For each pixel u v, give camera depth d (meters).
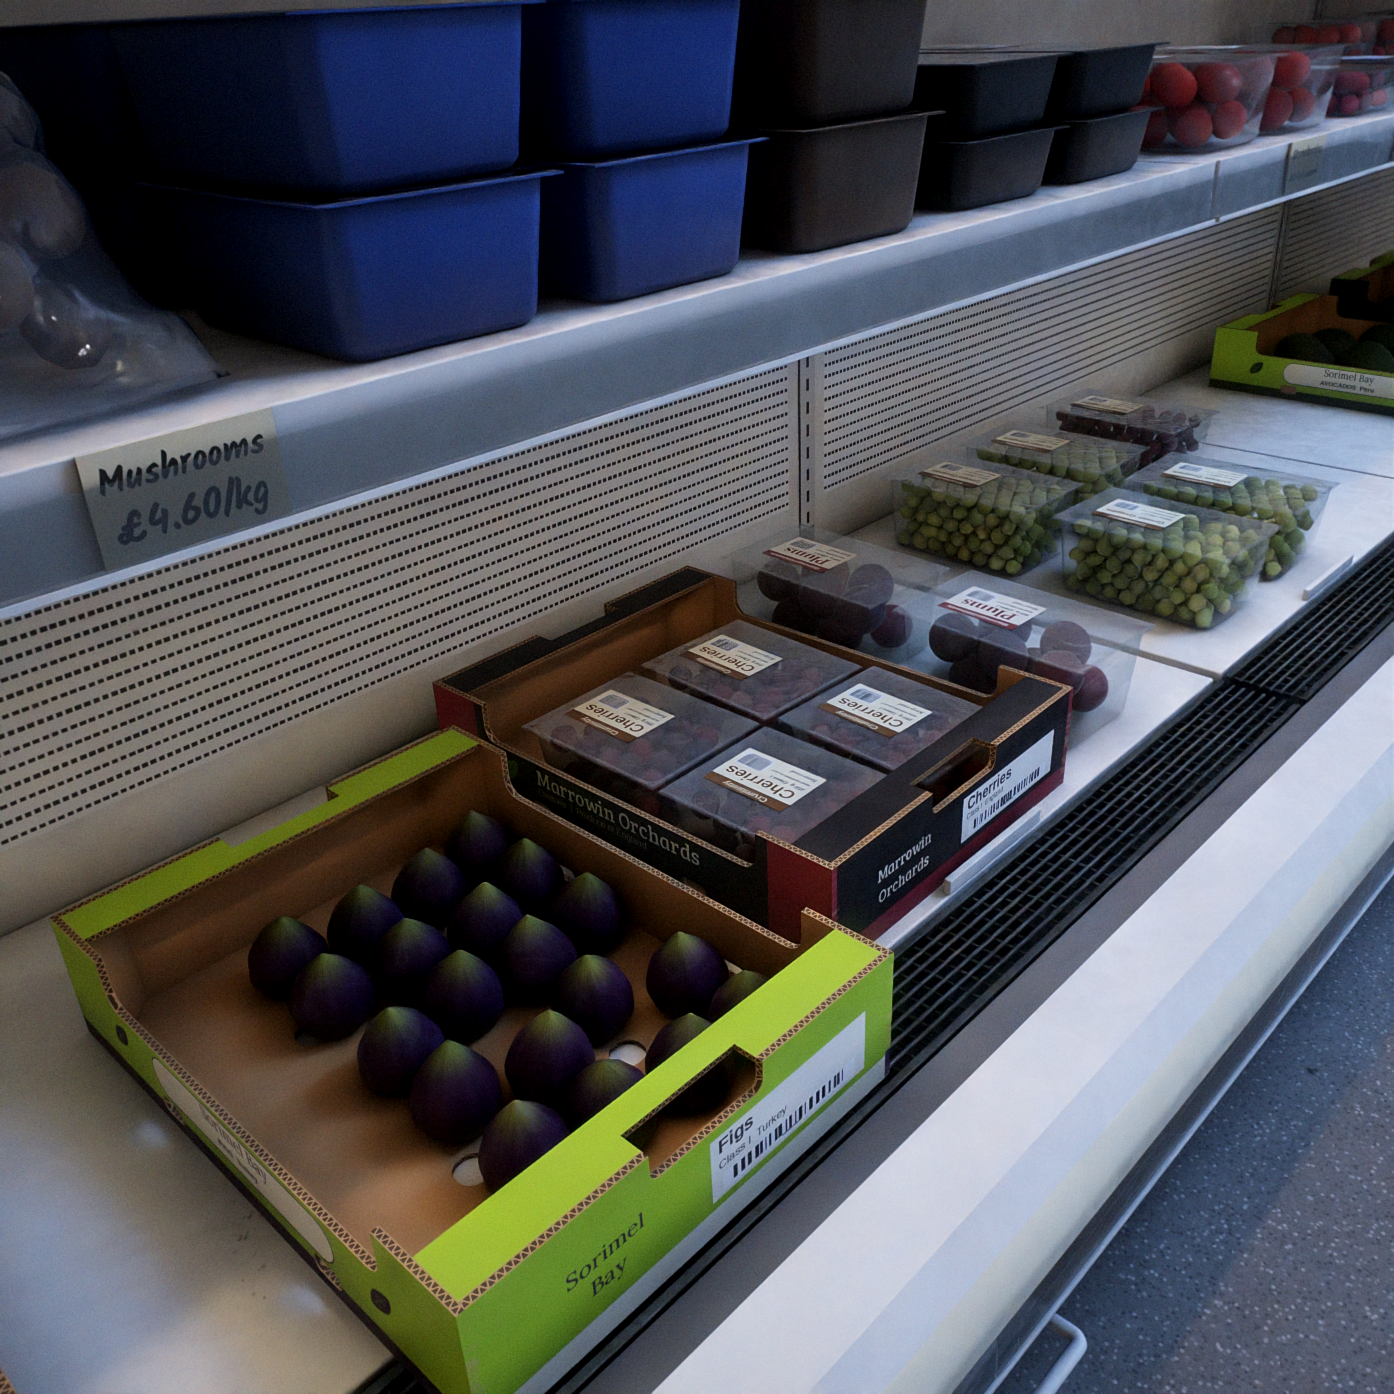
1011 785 0.951
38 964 0.878
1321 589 1.319
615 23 0.586
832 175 0.724
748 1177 0.671
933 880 0.901
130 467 0.457
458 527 1.095
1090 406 1.635
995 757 0.917
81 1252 0.670
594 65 0.587
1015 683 1.011
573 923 0.836
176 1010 0.825
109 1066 0.789
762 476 1.368
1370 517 1.483
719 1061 0.652
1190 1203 1.002
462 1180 0.701
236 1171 0.689
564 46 0.579
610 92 0.599
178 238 0.612
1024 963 0.839
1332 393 1.855
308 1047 0.791
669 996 0.780
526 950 0.799
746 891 0.858
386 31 0.506
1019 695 0.975
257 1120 0.740
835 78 0.704
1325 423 1.795
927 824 0.869
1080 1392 0.872
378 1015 0.743
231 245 0.576
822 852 0.808
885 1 0.710
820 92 0.700
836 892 0.804
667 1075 0.640
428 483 1.059
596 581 1.235
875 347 1.444
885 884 0.849
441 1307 0.535
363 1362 0.609
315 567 1.005
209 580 0.944
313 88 0.496
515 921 0.842
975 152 0.831
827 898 0.805
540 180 0.580
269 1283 0.649
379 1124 0.733
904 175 0.768
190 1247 0.670
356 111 0.510
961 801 0.897
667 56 0.613
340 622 1.038
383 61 0.510
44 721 0.887
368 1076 0.738
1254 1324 0.910
